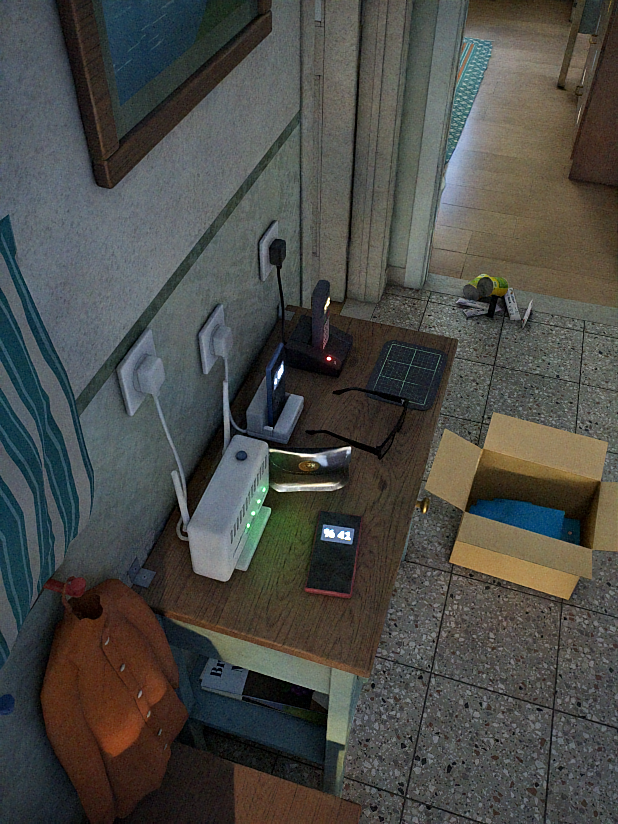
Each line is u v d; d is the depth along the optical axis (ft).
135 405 3.097
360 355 4.770
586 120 11.018
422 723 5.634
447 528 6.916
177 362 3.521
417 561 6.655
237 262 4.015
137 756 3.207
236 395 4.538
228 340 3.813
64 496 2.202
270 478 3.921
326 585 3.534
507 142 12.580
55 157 2.241
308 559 3.675
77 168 2.365
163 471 3.662
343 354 4.659
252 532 3.728
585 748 5.521
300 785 3.878
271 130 4.063
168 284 3.221
